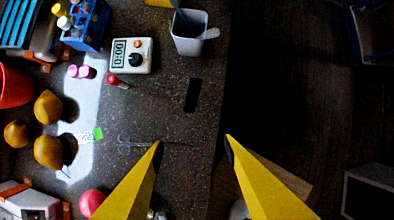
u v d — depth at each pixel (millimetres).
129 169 330
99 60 331
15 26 226
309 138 1278
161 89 336
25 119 318
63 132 324
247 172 90
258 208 68
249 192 82
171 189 333
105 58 331
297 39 1289
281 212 60
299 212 58
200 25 293
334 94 1298
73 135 325
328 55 1303
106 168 327
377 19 1157
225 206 512
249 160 101
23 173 315
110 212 66
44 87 323
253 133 1255
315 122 1283
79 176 324
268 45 1275
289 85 1277
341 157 1292
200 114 339
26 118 318
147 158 114
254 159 102
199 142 338
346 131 1299
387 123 1333
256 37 1271
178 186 334
